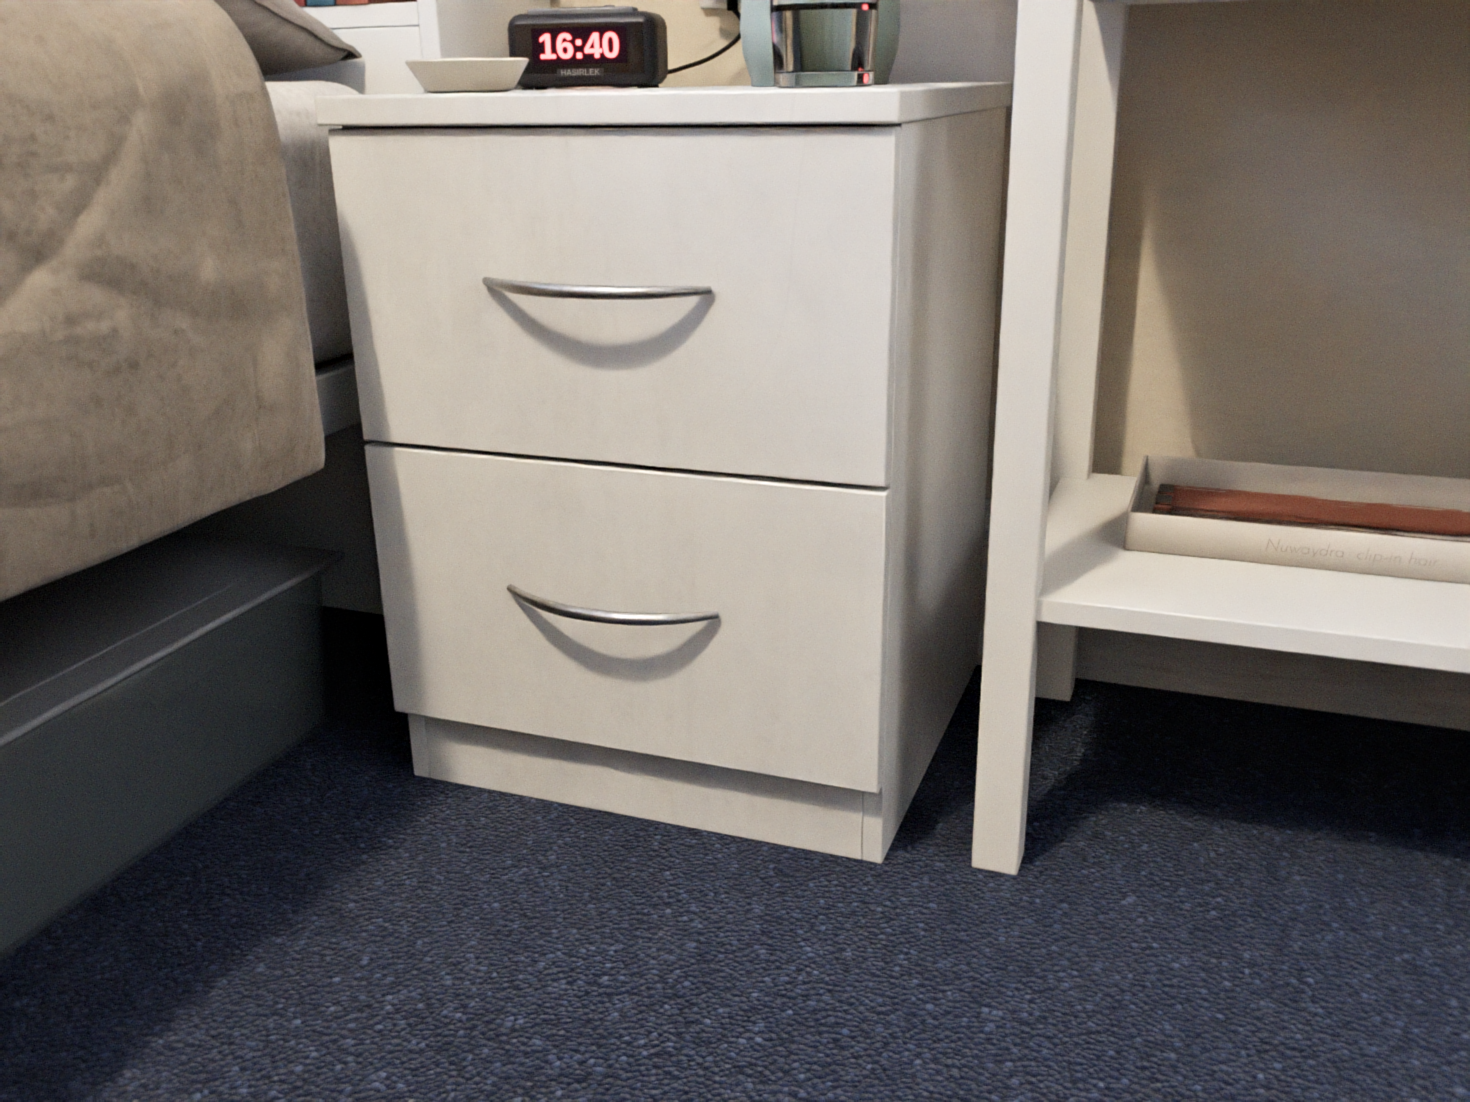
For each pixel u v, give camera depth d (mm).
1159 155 1128
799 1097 768
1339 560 942
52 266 701
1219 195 1122
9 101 676
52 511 713
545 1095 773
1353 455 1152
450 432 982
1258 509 1049
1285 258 1120
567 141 873
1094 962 879
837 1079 781
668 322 890
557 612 960
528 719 1046
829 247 834
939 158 918
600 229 886
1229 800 1071
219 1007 851
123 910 953
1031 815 1054
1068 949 893
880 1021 828
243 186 834
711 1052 804
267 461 873
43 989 871
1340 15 1048
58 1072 798
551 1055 804
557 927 926
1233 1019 825
